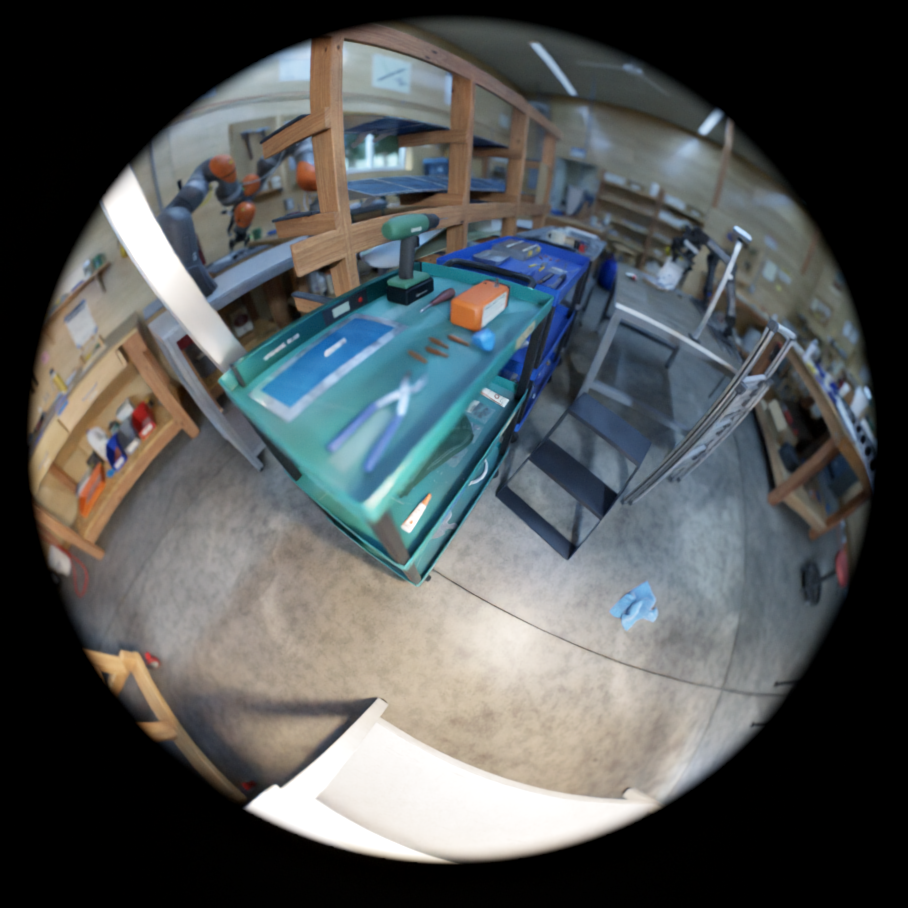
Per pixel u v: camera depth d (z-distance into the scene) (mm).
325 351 505
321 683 703
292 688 664
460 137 625
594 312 2536
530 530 1145
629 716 581
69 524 604
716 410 641
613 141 2558
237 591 875
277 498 1180
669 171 2392
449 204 885
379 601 942
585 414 962
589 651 806
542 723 629
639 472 1333
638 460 840
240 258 1125
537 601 954
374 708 585
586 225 2199
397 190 709
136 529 913
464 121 571
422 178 916
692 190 2378
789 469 1042
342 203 492
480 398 918
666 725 494
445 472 742
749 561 921
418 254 1032
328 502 672
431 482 722
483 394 914
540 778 453
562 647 828
